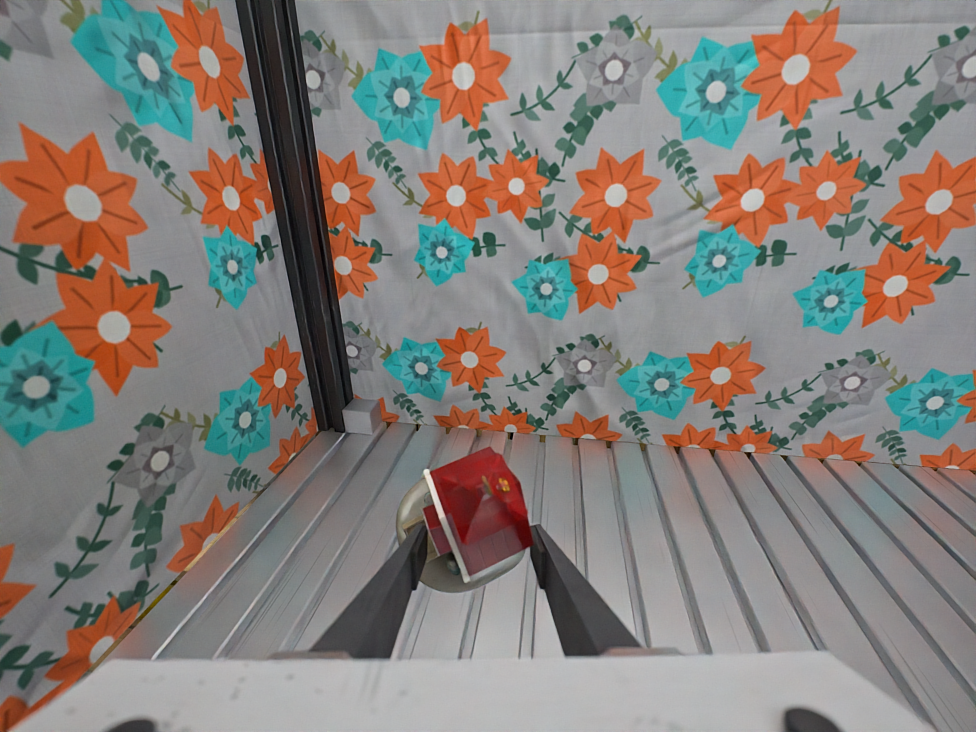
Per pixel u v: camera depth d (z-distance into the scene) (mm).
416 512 206
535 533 174
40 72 241
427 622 326
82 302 274
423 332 534
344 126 447
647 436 548
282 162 443
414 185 462
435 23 398
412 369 559
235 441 422
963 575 364
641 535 408
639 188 430
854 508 442
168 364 341
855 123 381
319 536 405
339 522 422
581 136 419
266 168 440
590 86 400
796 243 429
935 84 360
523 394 549
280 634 316
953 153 378
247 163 412
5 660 242
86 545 285
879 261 424
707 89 388
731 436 530
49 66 245
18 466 245
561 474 493
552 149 428
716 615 332
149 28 304
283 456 502
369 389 582
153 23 307
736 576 367
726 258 445
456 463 180
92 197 275
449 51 406
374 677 58
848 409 493
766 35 365
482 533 136
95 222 278
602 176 431
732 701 54
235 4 382
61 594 271
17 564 246
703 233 439
